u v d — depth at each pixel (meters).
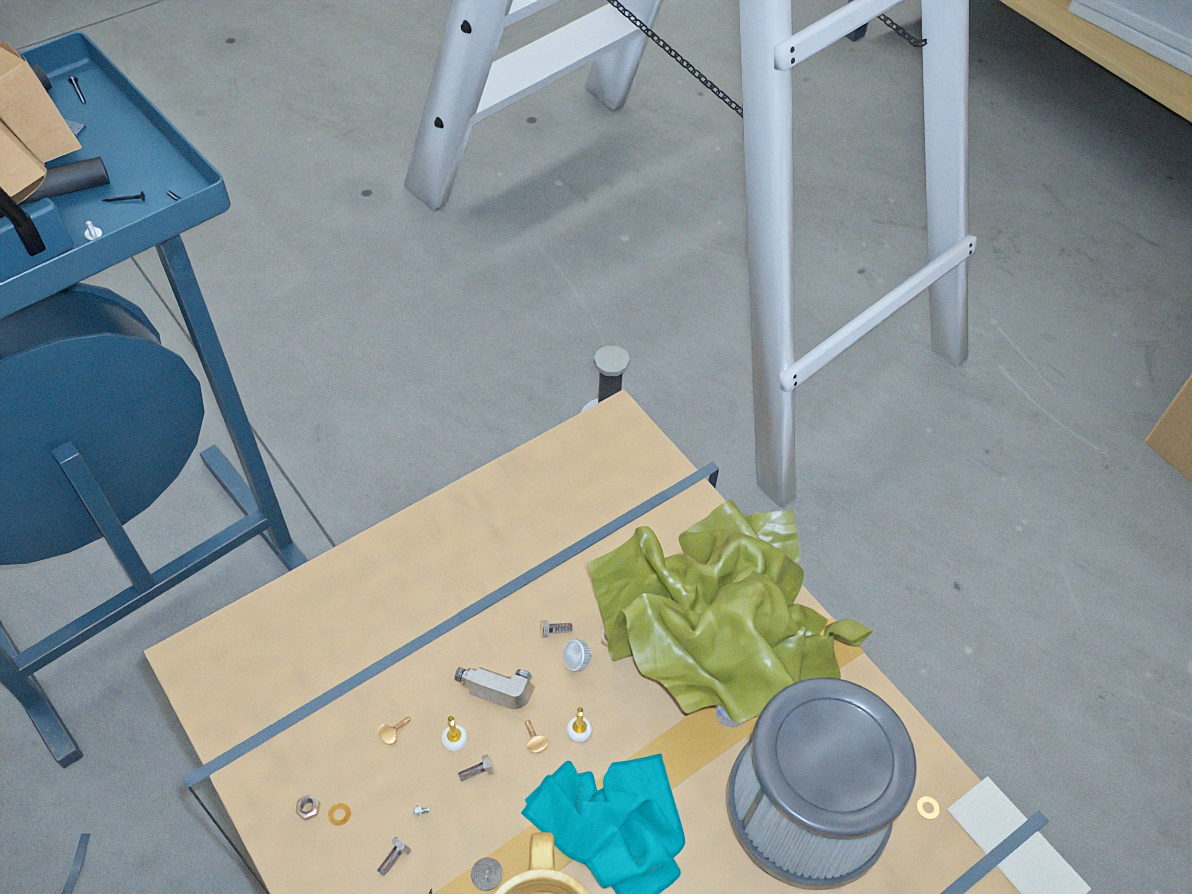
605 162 2.373
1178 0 2.228
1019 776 1.632
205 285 2.139
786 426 1.788
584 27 2.200
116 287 2.129
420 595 1.163
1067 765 1.644
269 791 1.043
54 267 1.077
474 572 1.180
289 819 1.029
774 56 1.417
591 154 2.387
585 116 2.458
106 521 1.474
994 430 1.992
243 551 1.809
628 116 2.462
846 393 2.031
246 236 2.217
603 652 1.132
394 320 2.102
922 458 1.953
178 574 1.645
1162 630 1.774
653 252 2.224
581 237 2.243
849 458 1.948
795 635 1.071
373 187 2.309
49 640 1.577
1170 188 2.371
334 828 1.025
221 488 1.877
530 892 0.962
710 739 1.082
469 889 0.997
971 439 1.979
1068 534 1.872
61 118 1.140
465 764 1.062
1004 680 1.717
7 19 2.590
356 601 1.157
